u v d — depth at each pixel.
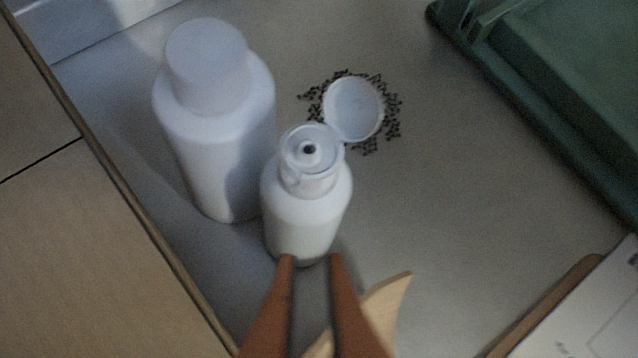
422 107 0.395
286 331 0.117
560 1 0.436
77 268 0.208
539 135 0.395
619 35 0.427
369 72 0.403
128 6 0.380
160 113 0.233
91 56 0.386
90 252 0.211
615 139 0.360
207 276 0.330
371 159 0.373
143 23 0.402
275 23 0.413
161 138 0.365
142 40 0.395
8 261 0.206
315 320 0.325
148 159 0.357
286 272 0.147
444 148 0.383
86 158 0.227
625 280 0.350
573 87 0.367
